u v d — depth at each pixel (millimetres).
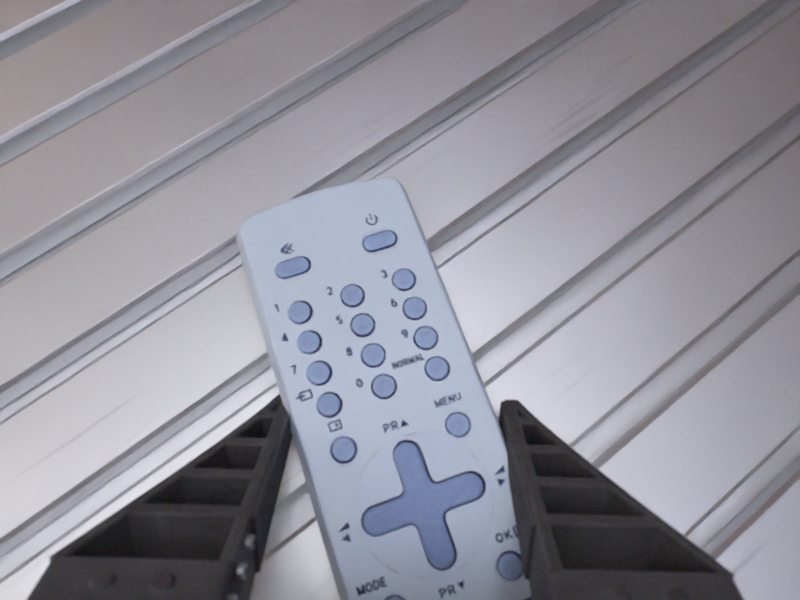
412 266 203
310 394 188
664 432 211
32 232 226
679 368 231
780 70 260
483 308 223
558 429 210
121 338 227
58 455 202
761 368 219
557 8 267
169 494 159
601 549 151
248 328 217
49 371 218
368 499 180
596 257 231
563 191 239
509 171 241
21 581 190
